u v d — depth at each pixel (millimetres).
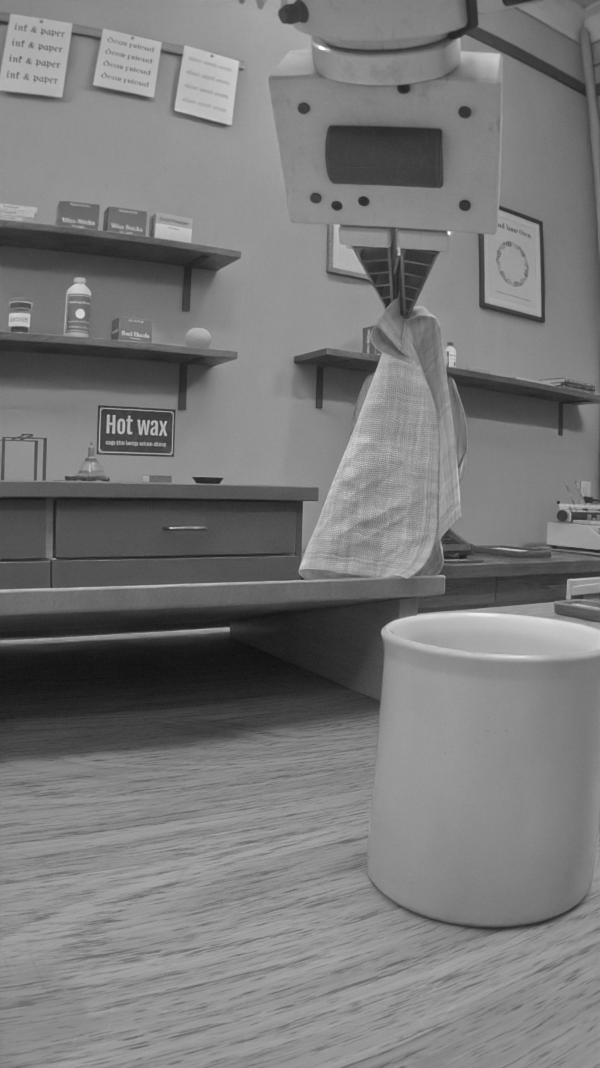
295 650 573
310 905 229
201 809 303
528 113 2915
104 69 2001
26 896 222
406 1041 161
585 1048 153
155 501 1706
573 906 219
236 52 2227
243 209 2302
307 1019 170
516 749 207
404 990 183
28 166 1948
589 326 3165
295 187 375
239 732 408
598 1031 159
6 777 322
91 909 218
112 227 1977
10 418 2010
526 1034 161
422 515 449
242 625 656
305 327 2452
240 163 2280
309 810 306
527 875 209
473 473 2865
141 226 2018
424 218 372
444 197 358
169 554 1733
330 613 528
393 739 230
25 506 1559
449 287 2743
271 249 2365
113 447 2166
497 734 208
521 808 208
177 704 457
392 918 221
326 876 249
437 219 370
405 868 223
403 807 225
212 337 2292
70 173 2014
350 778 344
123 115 2069
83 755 359
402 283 422
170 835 277
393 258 418
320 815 301
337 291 2501
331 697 485
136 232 2013
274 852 267
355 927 216
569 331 3097
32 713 421
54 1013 164
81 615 388
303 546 2514
